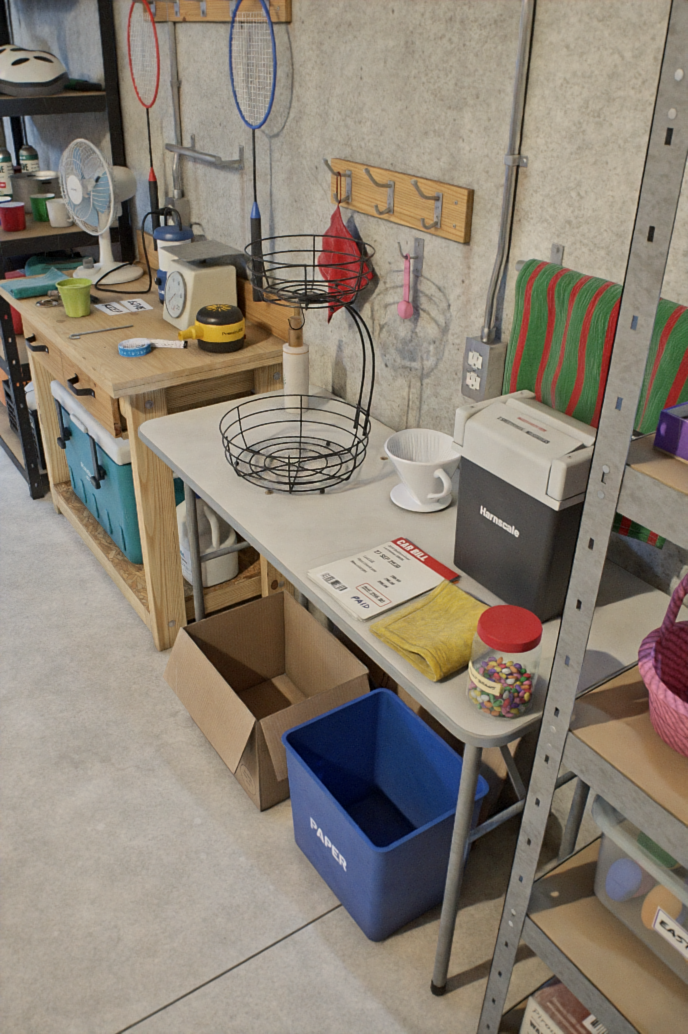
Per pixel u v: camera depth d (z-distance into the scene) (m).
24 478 3.004
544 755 0.994
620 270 1.221
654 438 0.829
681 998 1.026
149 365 1.910
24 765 1.912
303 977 1.497
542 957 1.119
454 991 1.480
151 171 2.361
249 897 1.637
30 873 1.667
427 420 1.710
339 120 1.678
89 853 1.713
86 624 2.366
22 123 3.477
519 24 1.245
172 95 2.219
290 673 2.172
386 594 1.260
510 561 1.215
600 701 0.992
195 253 2.074
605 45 1.135
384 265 1.687
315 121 1.746
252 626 2.057
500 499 1.194
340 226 1.698
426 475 1.430
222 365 1.951
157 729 2.024
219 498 1.511
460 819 1.233
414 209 1.537
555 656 0.930
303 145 1.807
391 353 1.749
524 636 0.998
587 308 1.162
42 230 2.658
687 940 1.002
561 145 1.245
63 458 2.800
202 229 2.325
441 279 1.556
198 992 1.468
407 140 1.527
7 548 2.691
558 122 1.238
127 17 2.362
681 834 0.842
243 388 2.104
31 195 2.769
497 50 1.294
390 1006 1.454
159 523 2.090
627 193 1.174
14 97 2.399
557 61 1.208
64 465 2.814
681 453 0.784
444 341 1.598
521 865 1.098
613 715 0.972
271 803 1.821
